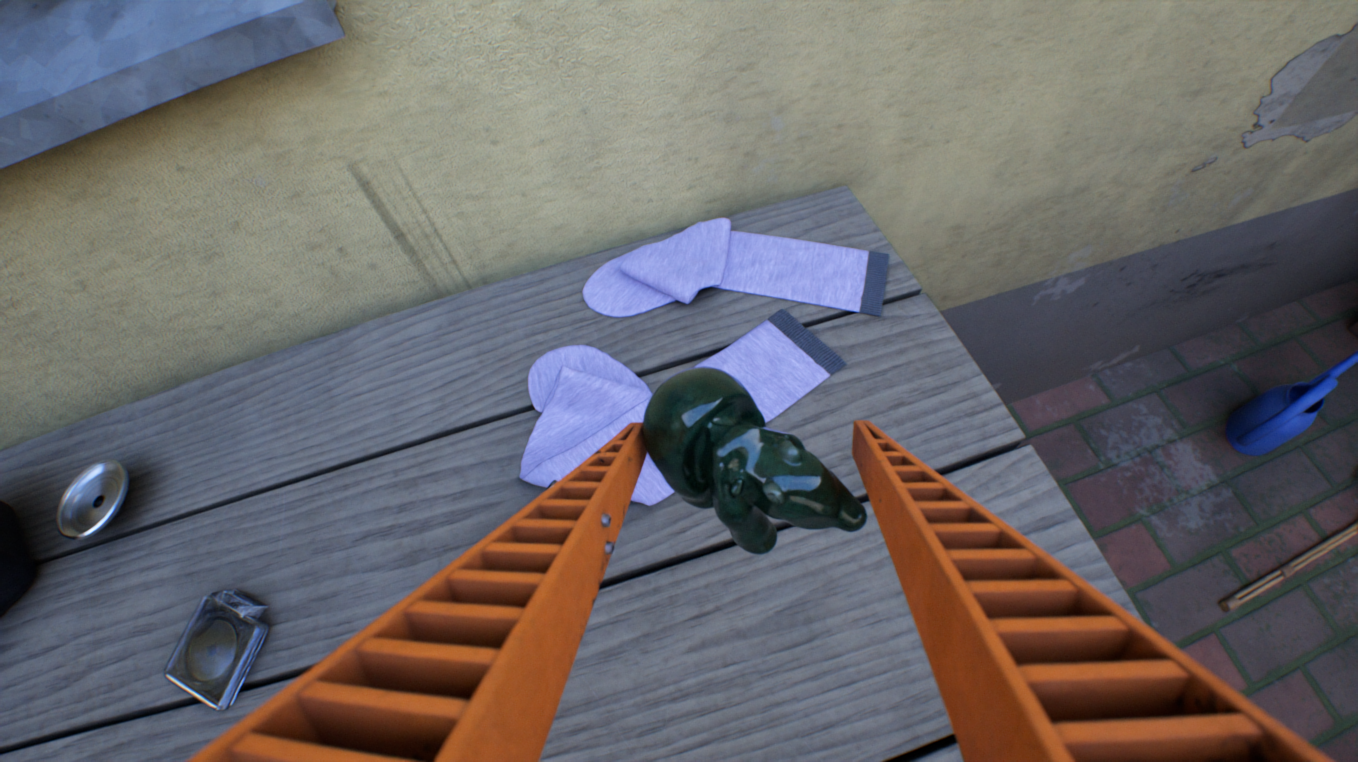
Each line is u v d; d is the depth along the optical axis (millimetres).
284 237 410
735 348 414
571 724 298
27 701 319
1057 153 590
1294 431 1042
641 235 525
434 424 407
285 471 397
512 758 63
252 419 425
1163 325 1161
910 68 450
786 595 324
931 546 85
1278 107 619
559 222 484
